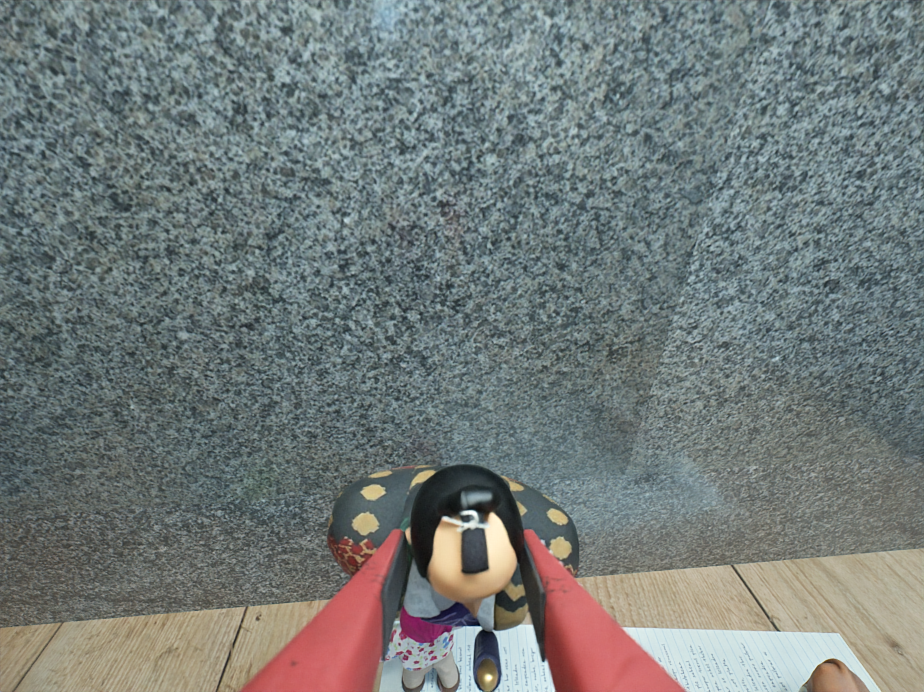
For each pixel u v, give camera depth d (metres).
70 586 0.345
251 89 0.176
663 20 0.176
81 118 0.177
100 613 0.369
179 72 0.171
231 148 0.187
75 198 0.193
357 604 0.087
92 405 0.253
